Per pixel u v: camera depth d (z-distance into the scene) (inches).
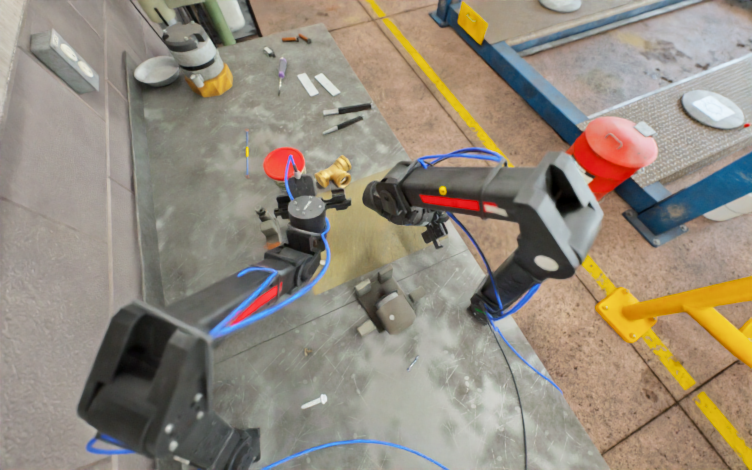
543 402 21.92
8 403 12.99
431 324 24.52
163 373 9.11
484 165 77.20
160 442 9.04
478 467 20.11
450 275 26.52
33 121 20.40
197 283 26.09
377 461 20.24
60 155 21.52
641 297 60.97
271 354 23.40
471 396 22.08
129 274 23.45
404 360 23.23
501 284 17.14
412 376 22.70
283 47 42.58
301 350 23.54
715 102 78.02
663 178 67.53
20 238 16.34
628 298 59.66
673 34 105.72
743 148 80.31
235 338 23.95
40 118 21.10
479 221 69.31
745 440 49.63
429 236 23.86
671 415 51.25
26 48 22.44
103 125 28.14
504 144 80.69
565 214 11.76
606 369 54.61
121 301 21.54
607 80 93.56
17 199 17.09
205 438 12.77
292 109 36.54
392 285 25.55
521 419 21.41
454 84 92.42
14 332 14.28
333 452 20.47
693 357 55.62
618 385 53.38
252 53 41.88
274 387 22.32
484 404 21.85
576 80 93.51
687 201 58.68
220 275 26.45
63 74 24.58
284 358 23.26
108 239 22.95
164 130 34.79
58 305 16.90
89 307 18.79
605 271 63.60
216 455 14.39
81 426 15.51
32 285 15.96
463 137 81.84
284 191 30.62
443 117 85.52
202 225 28.83
